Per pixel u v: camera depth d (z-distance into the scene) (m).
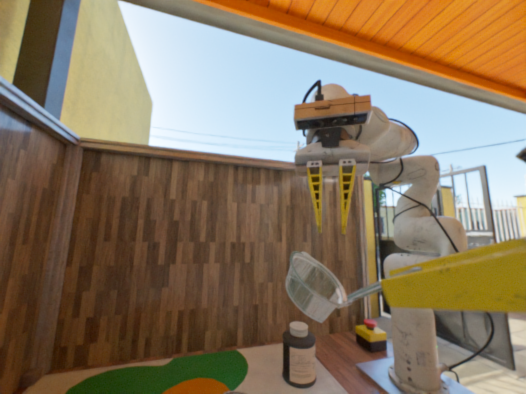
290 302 0.780
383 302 2.801
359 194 0.897
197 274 0.706
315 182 0.273
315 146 0.304
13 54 0.649
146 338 0.642
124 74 1.539
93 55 1.105
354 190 0.923
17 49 0.662
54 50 0.621
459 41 1.116
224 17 1.116
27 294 0.517
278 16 0.978
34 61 0.601
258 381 0.545
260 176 0.817
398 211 0.637
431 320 0.522
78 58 0.978
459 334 2.006
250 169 0.809
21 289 0.498
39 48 0.609
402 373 0.529
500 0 0.917
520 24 1.019
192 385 0.526
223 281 0.726
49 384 0.520
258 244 0.777
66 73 0.679
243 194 0.788
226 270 0.733
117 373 0.564
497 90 1.404
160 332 0.654
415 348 0.515
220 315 0.708
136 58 1.777
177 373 0.568
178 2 0.971
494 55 1.199
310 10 0.975
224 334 0.703
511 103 1.786
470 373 1.692
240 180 0.792
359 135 0.354
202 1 0.888
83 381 0.532
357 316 0.848
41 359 0.548
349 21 1.022
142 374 0.562
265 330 0.742
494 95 1.577
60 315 0.593
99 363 0.603
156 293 0.666
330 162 0.300
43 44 0.613
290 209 0.832
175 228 0.707
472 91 1.648
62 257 0.594
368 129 0.378
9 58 0.637
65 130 0.575
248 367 0.599
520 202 4.117
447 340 2.081
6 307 0.461
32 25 0.612
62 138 0.591
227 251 0.743
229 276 0.733
